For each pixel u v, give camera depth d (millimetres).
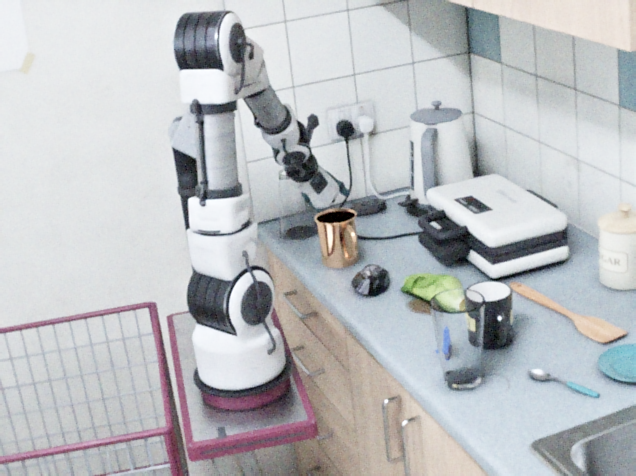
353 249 2172
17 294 2363
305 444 2631
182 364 1990
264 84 1828
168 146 2384
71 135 2297
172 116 2366
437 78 2560
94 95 2288
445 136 2360
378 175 2585
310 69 2438
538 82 2300
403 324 1958
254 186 2479
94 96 2289
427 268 2173
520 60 2349
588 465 1557
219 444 1733
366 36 2461
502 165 2548
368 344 1931
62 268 2383
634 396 1635
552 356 1784
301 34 2404
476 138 2644
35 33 2202
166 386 1842
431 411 1709
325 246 2219
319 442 2499
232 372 1789
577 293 1989
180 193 2041
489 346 1825
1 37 2176
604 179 2142
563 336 1843
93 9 2230
